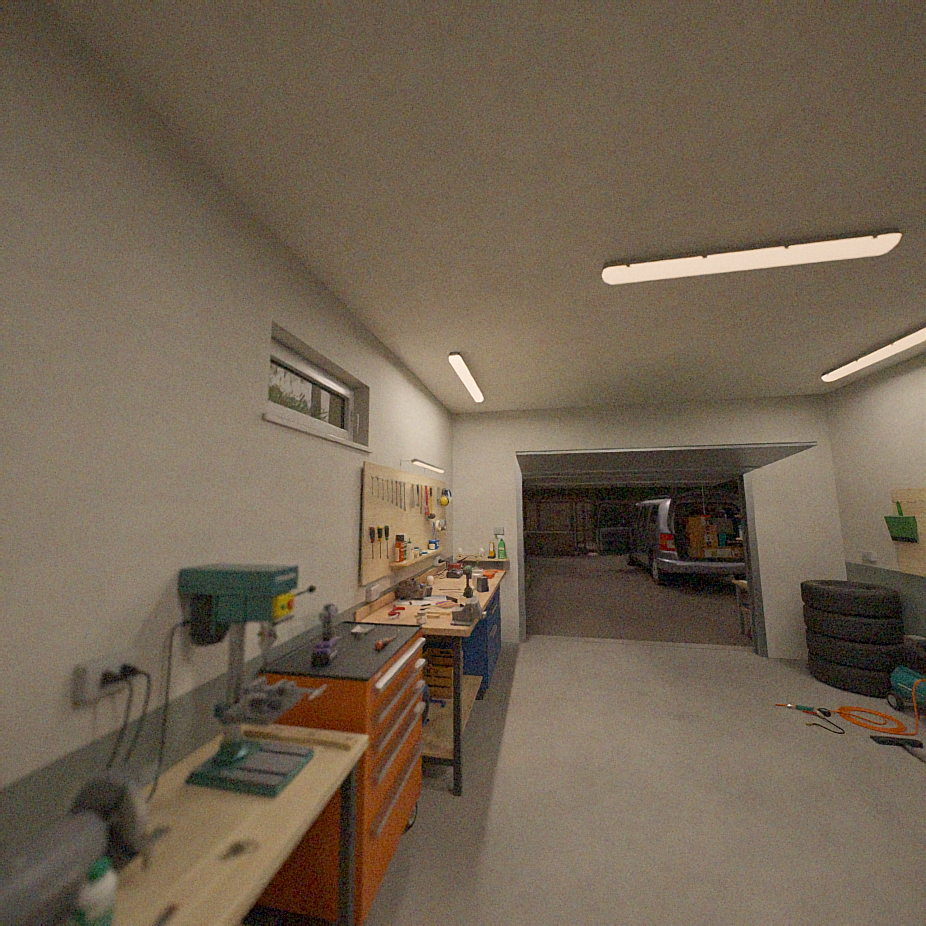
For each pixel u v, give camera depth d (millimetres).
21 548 886
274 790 1085
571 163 1425
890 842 1880
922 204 1630
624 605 6431
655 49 1071
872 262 2017
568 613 5968
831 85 1166
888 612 3331
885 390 3605
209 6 973
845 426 4093
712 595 7112
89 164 1045
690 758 2516
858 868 1746
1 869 667
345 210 1642
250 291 1616
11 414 876
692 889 1656
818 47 1069
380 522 2736
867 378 3799
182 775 1178
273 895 1440
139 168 1177
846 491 4108
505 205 1621
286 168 1438
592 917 1545
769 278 2153
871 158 1412
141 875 856
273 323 1773
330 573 2147
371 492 2608
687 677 3708
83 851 745
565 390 4194
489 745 2667
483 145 1352
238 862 886
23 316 902
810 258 1841
